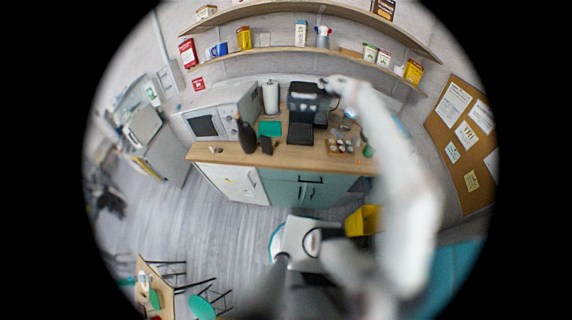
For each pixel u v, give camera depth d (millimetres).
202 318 285
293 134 686
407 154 112
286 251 531
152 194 1326
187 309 426
